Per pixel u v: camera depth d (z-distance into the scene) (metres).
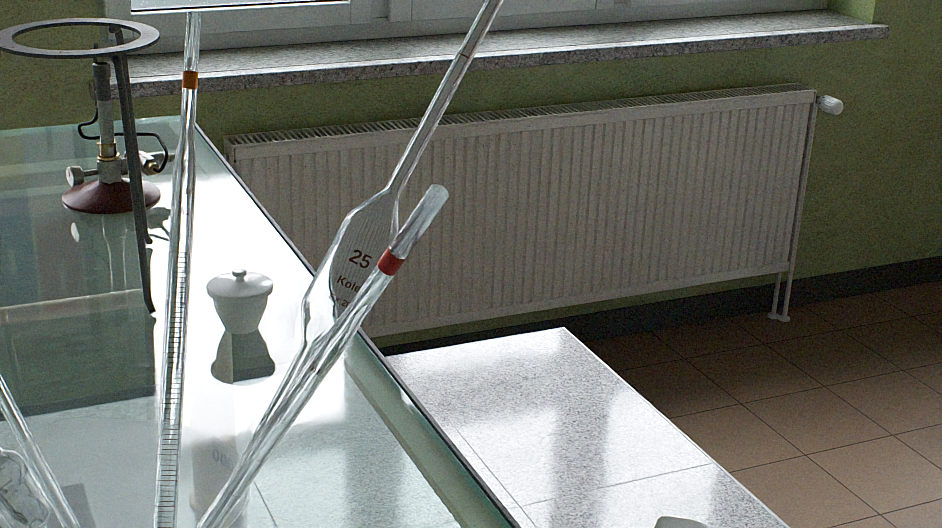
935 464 3.438
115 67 0.957
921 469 3.412
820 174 4.182
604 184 3.697
